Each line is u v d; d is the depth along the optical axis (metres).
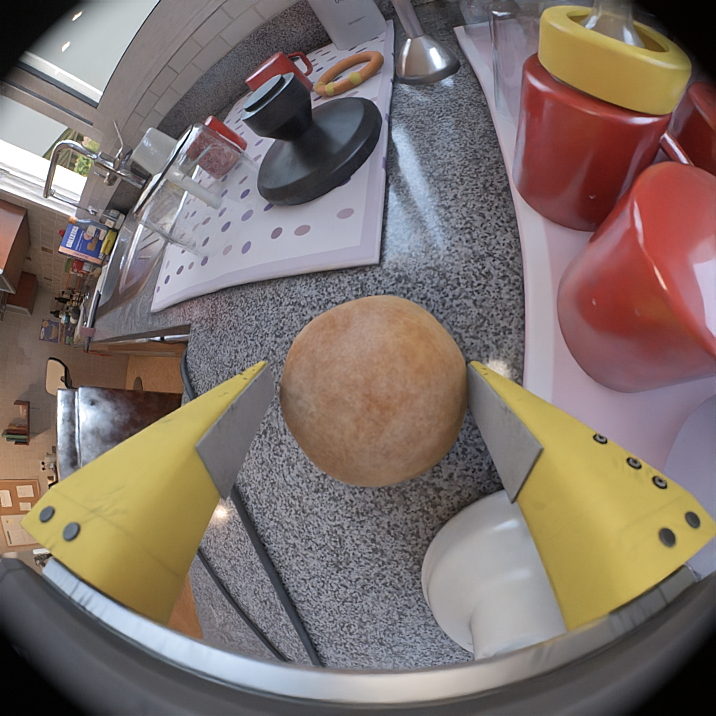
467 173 0.133
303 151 0.158
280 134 0.146
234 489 0.178
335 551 0.138
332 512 0.143
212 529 0.195
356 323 0.093
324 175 0.154
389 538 0.125
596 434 0.050
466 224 0.130
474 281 0.125
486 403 0.085
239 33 0.247
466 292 0.127
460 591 0.081
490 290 0.121
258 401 0.094
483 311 0.121
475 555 0.083
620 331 0.056
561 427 0.056
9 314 1.279
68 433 0.598
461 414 0.097
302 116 0.137
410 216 0.147
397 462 0.087
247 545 0.172
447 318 0.130
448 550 0.094
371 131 0.144
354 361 0.086
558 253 0.100
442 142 0.144
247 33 0.251
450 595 0.084
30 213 0.571
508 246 0.118
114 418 0.783
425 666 0.095
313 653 0.124
